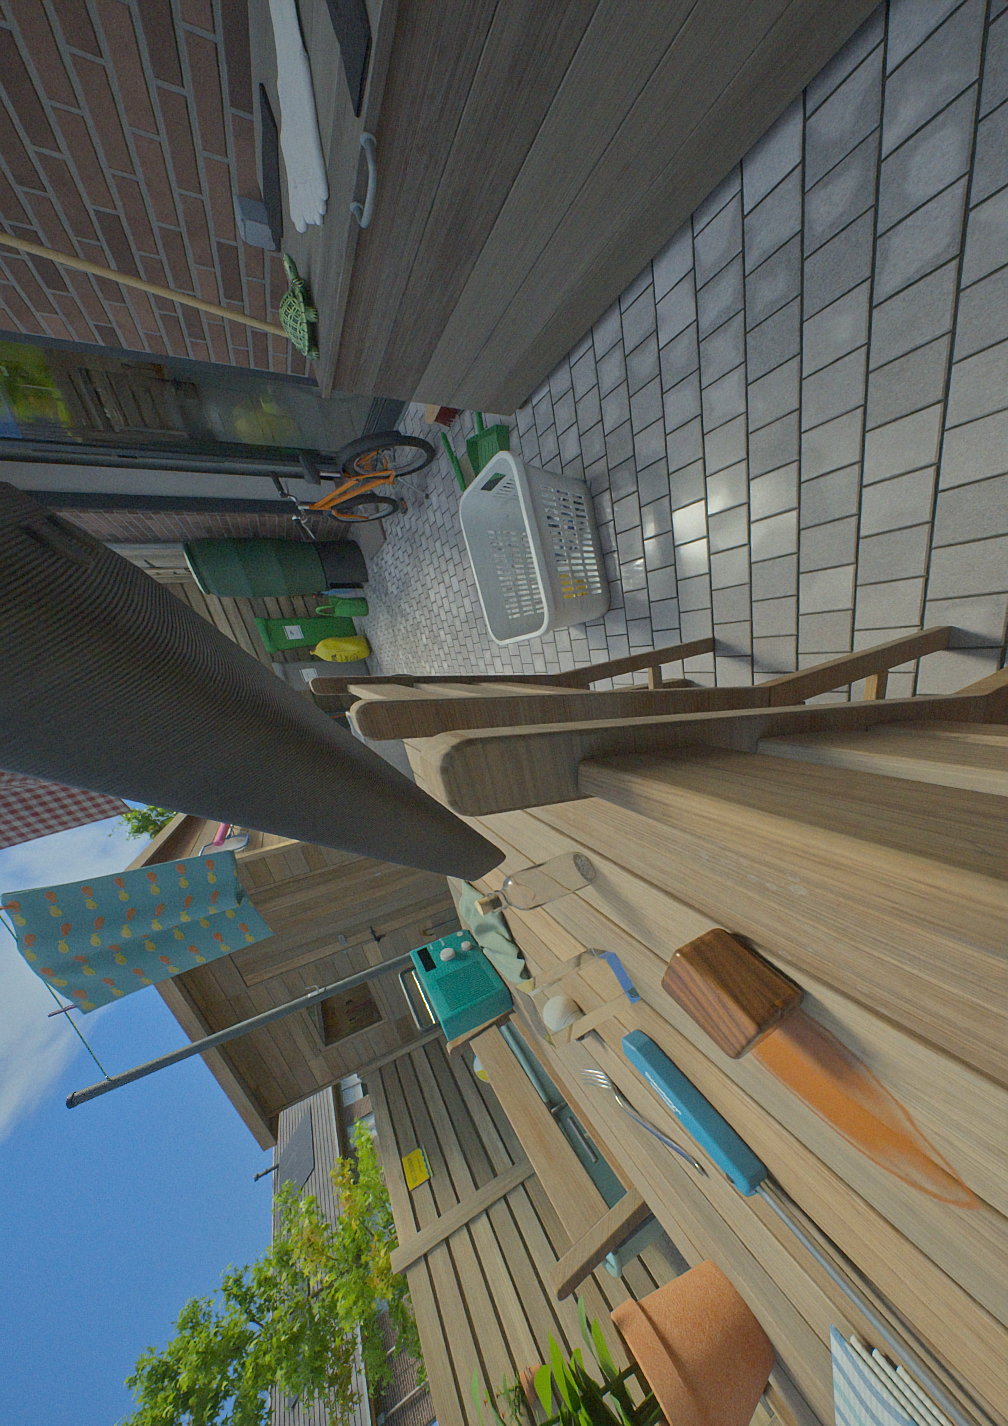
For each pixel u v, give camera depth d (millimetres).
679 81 575
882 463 684
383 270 803
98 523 2985
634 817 295
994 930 65
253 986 3460
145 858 3228
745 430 837
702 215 777
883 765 162
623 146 644
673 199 732
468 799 139
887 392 652
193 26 773
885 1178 216
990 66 493
